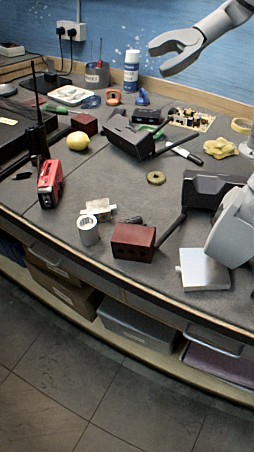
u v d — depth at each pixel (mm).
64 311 965
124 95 1042
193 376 945
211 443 953
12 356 939
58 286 893
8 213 542
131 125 736
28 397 861
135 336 924
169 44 624
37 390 890
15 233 699
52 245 544
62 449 785
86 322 966
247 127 1052
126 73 1007
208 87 1074
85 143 721
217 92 1078
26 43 1121
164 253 578
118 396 988
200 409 1045
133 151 724
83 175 675
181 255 557
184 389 1090
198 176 631
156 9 913
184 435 951
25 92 927
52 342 1045
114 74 1103
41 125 607
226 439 978
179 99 1109
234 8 621
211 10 880
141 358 943
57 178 590
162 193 699
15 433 773
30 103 857
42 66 1140
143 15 937
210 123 997
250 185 466
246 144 911
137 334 905
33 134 593
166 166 777
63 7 969
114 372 1053
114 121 731
